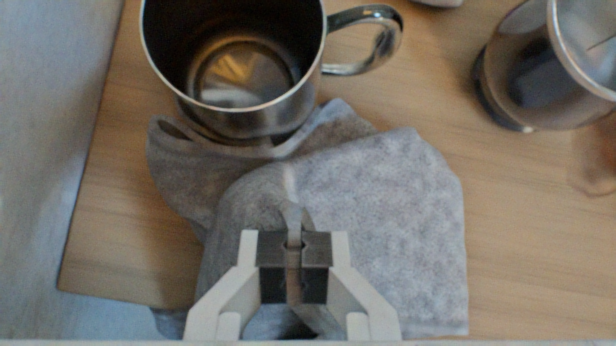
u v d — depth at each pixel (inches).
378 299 5.37
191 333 4.95
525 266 12.70
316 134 12.07
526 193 12.91
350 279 5.61
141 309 21.54
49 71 9.45
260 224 7.07
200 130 9.85
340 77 12.75
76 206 11.80
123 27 12.34
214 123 8.92
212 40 12.39
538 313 12.60
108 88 12.15
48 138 9.94
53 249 11.19
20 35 8.23
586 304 12.75
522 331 12.52
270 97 12.46
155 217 11.94
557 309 12.66
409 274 11.31
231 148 10.09
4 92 8.08
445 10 13.23
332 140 12.20
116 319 17.73
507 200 12.84
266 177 8.57
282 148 10.67
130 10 12.41
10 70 8.14
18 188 9.13
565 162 13.11
